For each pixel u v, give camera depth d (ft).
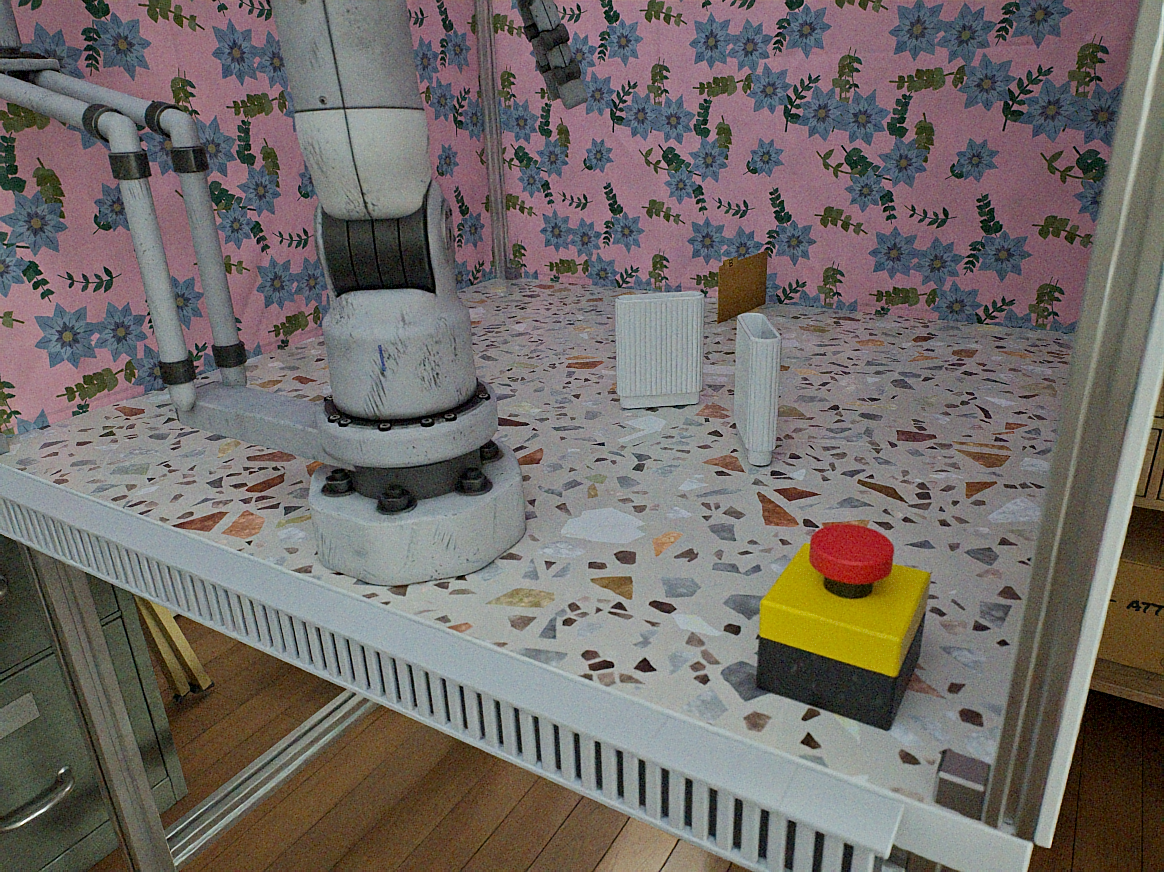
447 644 1.616
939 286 3.504
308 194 3.477
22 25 2.502
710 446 2.415
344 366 1.725
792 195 3.689
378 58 1.423
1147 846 3.996
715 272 4.002
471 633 1.629
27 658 3.653
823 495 2.111
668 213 4.023
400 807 4.369
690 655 1.544
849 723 1.368
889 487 2.139
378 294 1.683
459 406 1.830
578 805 4.340
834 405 2.679
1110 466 0.933
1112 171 0.840
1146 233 0.843
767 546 1.892
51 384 2.749
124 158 1.797
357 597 1.771
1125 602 4.102
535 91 4.167
